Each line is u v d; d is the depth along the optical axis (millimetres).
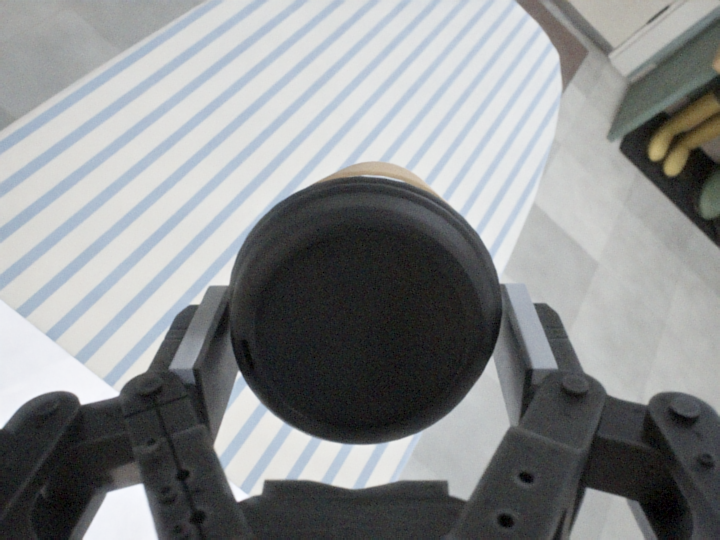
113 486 124
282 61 542
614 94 2371
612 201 2123
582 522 1580
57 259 397
